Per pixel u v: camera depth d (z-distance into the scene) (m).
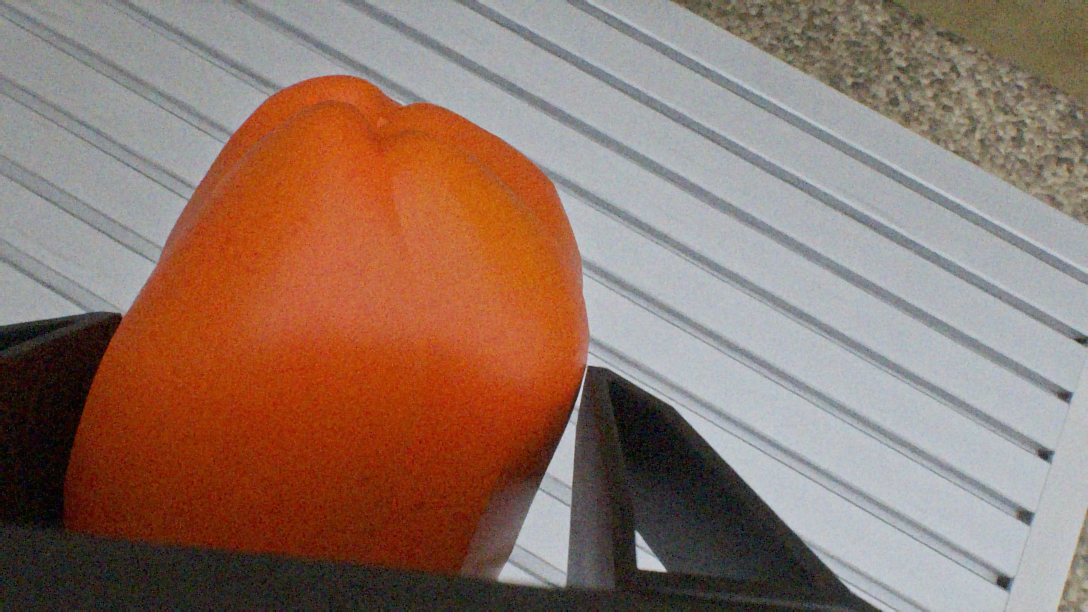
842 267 0.429
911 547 0.385
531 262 0.083
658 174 0.444
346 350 0.073
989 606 0.380
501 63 0.441
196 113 0.417
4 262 0.379
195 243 0.078
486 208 0.082
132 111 0.409
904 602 0.388
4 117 0.401
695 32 0.461
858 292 0.422
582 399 0.100
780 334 0.410
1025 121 1.534
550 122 0.433
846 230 0.432
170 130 0.408
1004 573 0.387
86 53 0.429
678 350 0.402
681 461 0.084
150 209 0.394
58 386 0.087
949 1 1.517
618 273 0.411
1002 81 1.557
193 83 0.417
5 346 0.087
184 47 0.424
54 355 0.086
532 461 0.087
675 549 0.090
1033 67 1.553
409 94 0.435
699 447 0.081
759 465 0.389
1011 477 0.400
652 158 0.434
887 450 0.398
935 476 0.396
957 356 0.417
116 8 0.427
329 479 0.077
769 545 0.073
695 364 0.401
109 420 0.077
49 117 0.416
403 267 0.076
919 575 0.381
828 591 0.067
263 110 0.092
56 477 0.088
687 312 0.408
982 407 0.410
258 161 0.080
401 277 0.076
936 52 1.561
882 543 0.384
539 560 0.376
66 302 0.377
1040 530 0.397
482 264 0.079
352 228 0.075
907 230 0.436
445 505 0.084
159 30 0.437
